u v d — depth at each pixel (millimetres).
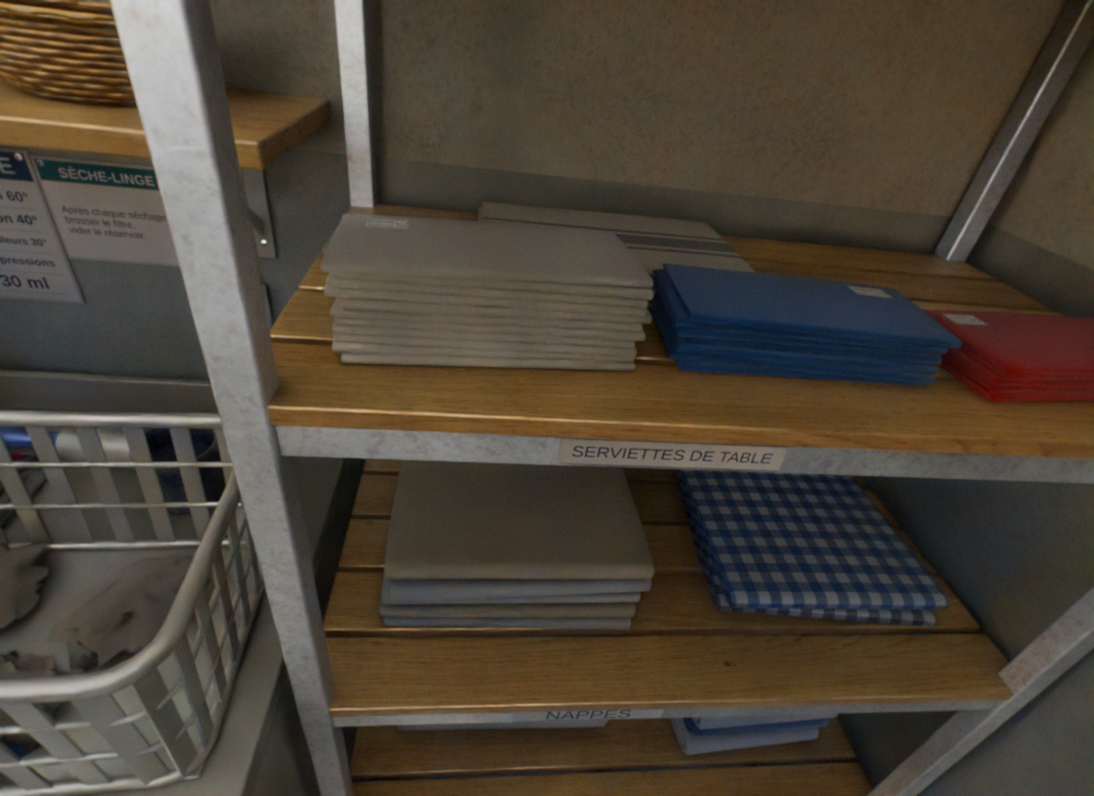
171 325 810
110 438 742
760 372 457
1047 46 677
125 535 652
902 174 769
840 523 828
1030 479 460
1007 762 736
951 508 837
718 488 860
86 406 849
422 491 691
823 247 785
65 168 678
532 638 666
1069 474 460
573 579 635
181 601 414
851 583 736
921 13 660
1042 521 706
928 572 770
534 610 652
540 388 408
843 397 449
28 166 674
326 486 786
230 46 624
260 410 353
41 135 436
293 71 642
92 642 533
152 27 237
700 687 641
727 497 847
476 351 416
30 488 713
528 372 424
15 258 734
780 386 451
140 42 240
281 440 376
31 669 508
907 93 709
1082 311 671
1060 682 677
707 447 410
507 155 713
